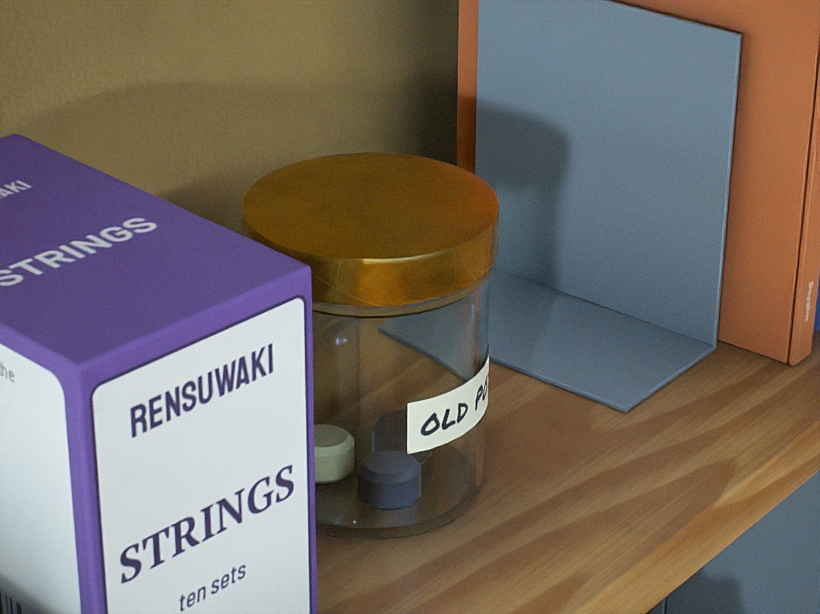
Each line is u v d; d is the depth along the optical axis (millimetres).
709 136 677
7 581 513
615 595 590
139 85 674
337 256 562
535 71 712
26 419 481
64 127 653
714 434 660
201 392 490
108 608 491
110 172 675
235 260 505
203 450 497
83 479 473
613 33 686
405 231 575
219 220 724
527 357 699
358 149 773
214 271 500
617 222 713
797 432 661
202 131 704
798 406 675
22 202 534
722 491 631
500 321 721
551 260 738
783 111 664
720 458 647
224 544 513
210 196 717
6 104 632
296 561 535
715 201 685
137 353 471
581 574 593
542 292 740
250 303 492
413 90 789
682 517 619
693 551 621
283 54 725
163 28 675
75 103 654
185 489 497
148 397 478
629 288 720
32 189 541
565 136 714
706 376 692
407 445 590
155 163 690
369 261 561
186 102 693
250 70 714
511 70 719
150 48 673
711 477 638
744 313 702
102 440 472
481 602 581
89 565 483
